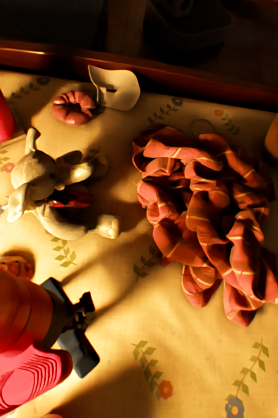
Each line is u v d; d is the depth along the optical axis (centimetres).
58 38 123.6
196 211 62.2
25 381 25.4
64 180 53.8
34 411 48.2
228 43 192.3
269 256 64.8
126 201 70.1
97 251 63.0
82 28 129.4
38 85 83.8
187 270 63.7
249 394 55.0
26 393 24.9
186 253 59.4
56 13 131.8
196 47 158.7
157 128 78.5
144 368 53.9
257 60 188.2
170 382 53.6
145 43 178.4
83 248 63.0
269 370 57.4
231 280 58.1
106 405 50.3
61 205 54.7
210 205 64.6
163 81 91.4
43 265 59.9
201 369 55.6
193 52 164.8
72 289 58.5
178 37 150.1
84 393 50.6
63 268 60.2
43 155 53.4
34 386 25.1
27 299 26.0
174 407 51.9
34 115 78.4
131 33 181.2
